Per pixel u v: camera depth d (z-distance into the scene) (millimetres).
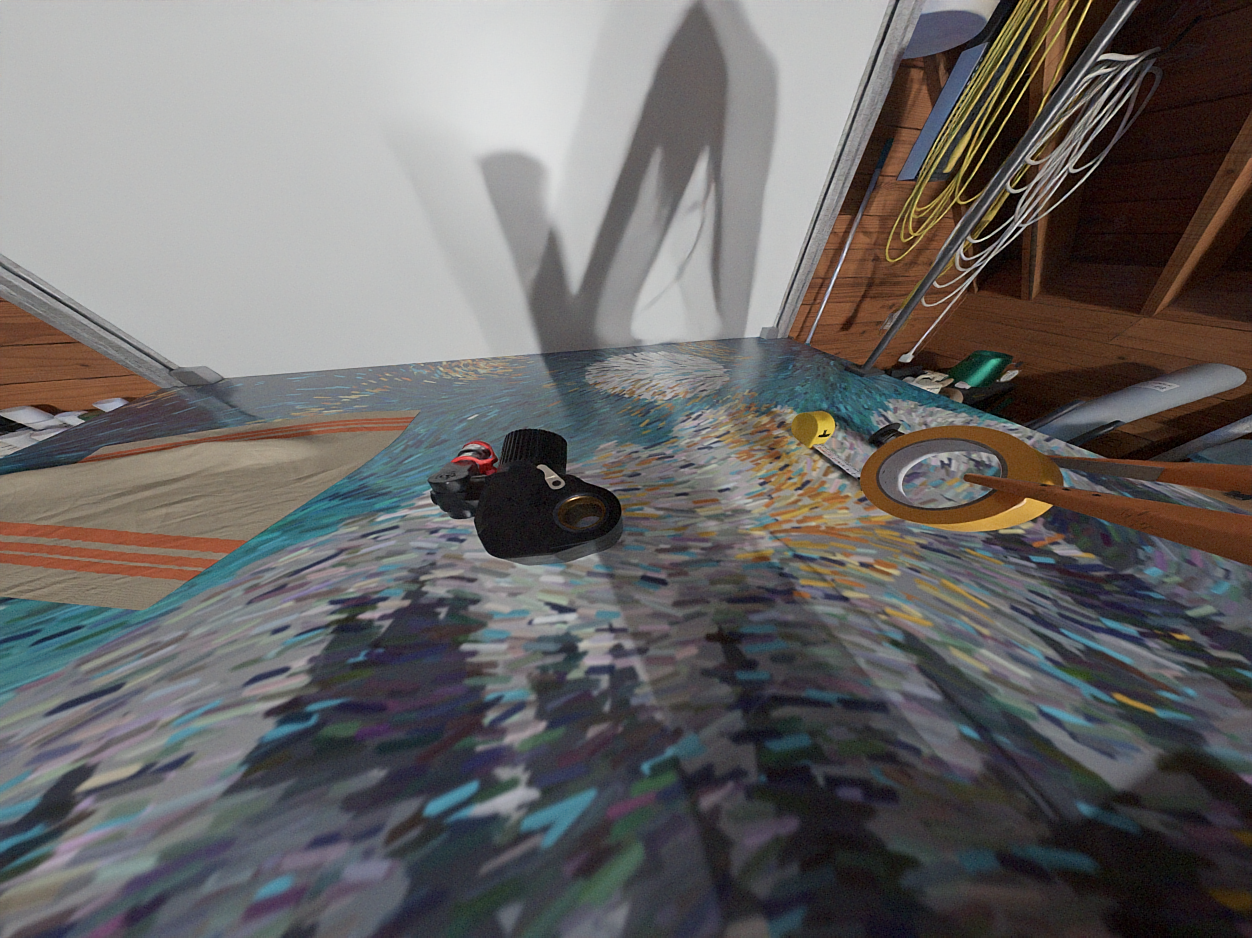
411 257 546
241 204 445
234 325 555
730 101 498
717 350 798
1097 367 1431
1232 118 794
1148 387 1172
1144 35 753
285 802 158
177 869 141
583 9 394
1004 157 1168
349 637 223
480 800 160
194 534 297
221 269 493
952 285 1698
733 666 210
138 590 250
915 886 140
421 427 467
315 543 291
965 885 140
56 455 401
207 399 538
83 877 139
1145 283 1257
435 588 255
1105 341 1389
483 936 129
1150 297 1194
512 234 559
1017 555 287
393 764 170
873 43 489
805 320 1607
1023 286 1499
